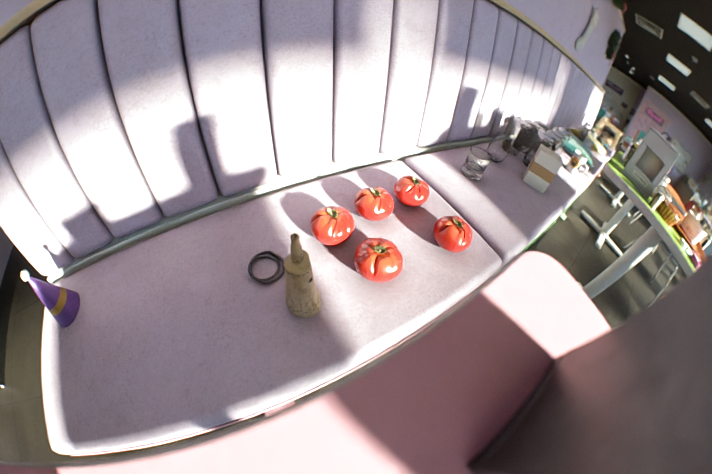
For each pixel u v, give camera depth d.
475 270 0.523
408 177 0.615
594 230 1.435
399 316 0.441
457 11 0.492
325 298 0.452
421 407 0.106
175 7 0.240
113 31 0.192
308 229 0.554
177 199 0.497
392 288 0.478
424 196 0.592
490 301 0.150
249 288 0.446
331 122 0.595
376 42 0.483
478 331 0.135
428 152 0.884
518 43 0.671
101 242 0.420
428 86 0.665
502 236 0.603
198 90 0.374
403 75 0.584
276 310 0.425
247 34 0.347
